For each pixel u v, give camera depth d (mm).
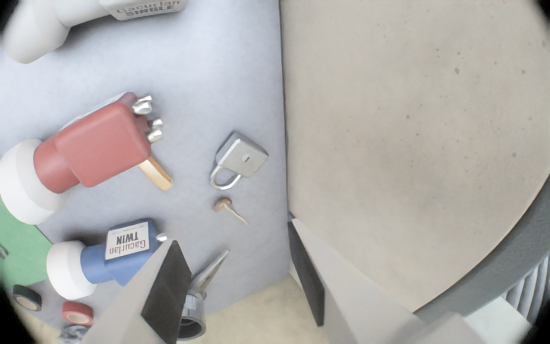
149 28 108
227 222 242
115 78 112
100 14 67
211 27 131
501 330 181
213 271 250
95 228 147
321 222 226
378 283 160
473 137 67
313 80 158
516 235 51
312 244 53
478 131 64
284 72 191
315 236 56
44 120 88
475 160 69
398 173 114
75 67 90
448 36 61
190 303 216
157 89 133
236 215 240
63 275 95
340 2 103
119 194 151
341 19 109
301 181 238
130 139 95
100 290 177
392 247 135
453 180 82
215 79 154
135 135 97
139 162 104
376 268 158
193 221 212
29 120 79
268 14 148
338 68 129
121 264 126
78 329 161
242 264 308
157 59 123
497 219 61
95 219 144
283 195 274
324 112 160
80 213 133
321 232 234
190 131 164
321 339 311
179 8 100
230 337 320
